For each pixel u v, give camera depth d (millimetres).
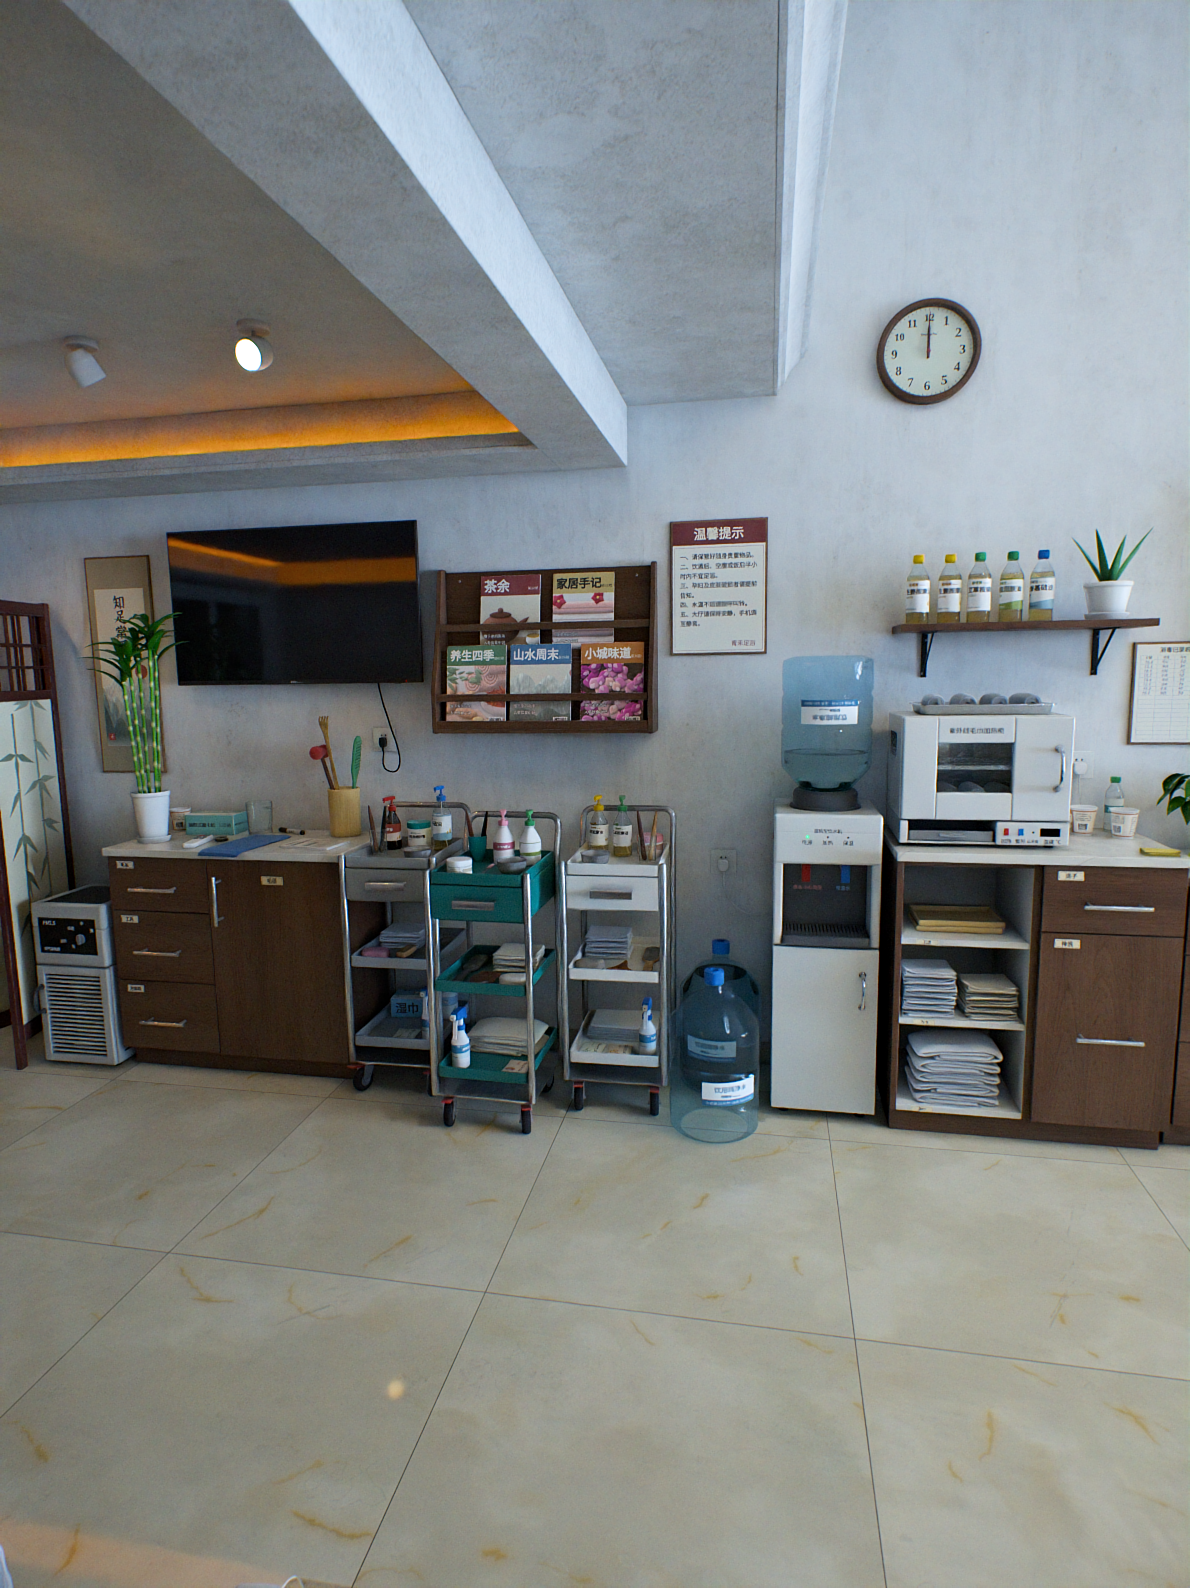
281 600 3190
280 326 2283
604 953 2957
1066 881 2448
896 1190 2377
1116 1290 1988
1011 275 2666
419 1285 2041
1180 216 2563
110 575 3372
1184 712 2728
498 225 1547
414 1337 1882
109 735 3467
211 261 1916
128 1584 1381
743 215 1696
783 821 2641
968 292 2694
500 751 3178
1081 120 2578
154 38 927
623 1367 1792
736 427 2875
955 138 2645
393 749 3247
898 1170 2471
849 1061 2702
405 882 2838
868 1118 2755
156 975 3107
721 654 2974
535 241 1788
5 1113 2875
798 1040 2723
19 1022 3174
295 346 2425
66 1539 1455
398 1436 1640
